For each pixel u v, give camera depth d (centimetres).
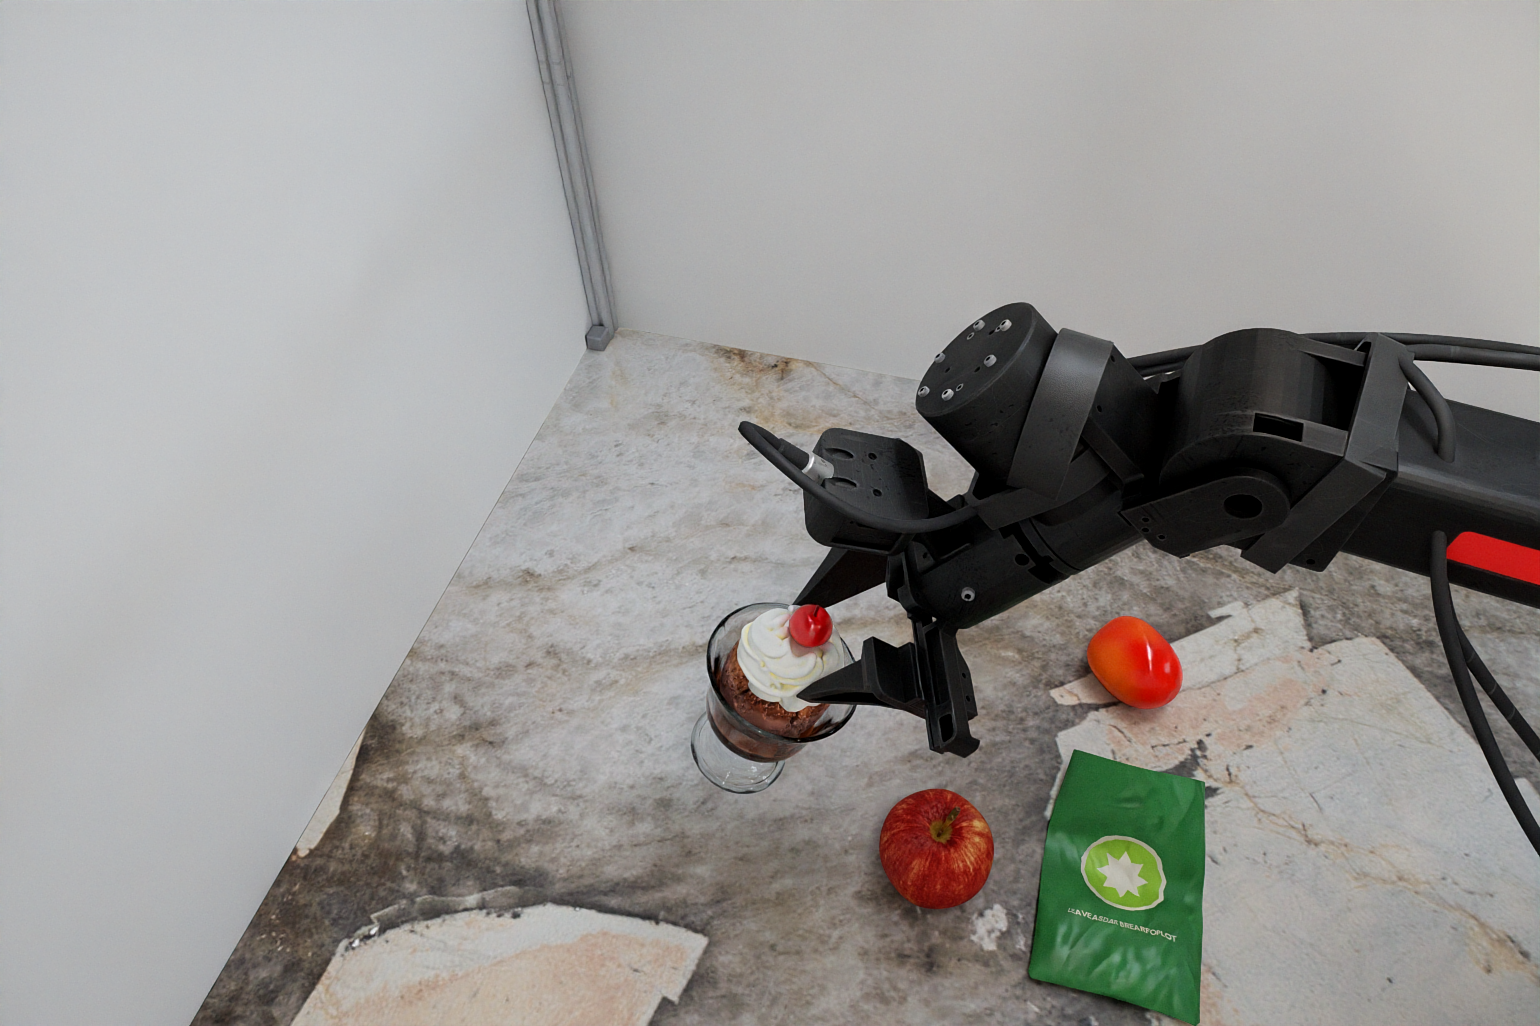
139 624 54.1
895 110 79.5
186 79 50.0
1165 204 79.1
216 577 59.0
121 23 46.0
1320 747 75.0
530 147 84.5
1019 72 74.6
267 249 57.7
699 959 66.7
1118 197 79.8
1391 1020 63.4
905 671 47.2
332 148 61.2
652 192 91.9
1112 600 83.5
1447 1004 63.9
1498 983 64.6
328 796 74.4
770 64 79.5
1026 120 77.2
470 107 74.7
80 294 46.8
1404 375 36.9
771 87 80.9
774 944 67.2
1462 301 78.4
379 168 65.9
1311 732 75.7
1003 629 82.0
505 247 83.8
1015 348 39.3
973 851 64.1
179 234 51.5
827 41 76.8
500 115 78.9
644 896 69.3
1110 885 68.7
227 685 61.8
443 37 69.7
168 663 56.7
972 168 81.4
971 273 89.0
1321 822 71.4
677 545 88.1
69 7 43.5
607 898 69.3
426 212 72.0
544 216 89.4
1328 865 69.6
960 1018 64.1
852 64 77.6
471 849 71.7
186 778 60.0
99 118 45.9
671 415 98.0
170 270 51.4
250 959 67.3
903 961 66.3
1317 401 37.0
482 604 84.7
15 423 45.0
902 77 77.3
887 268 91.1
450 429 81.2
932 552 45.6
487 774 75.2
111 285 48.3
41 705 49.2
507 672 80.6
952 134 79.7
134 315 49.9
